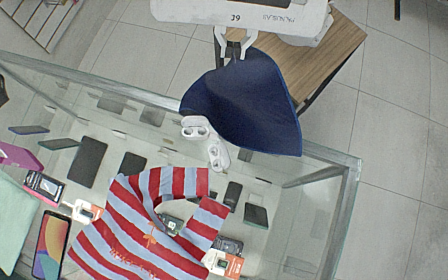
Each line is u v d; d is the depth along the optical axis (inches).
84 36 61.34
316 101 61.32
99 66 63.41
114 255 16.56
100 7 62.85
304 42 29.58
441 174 57.11
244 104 17.29
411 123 60.32
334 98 61.59
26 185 32.50
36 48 47.16
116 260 16.53
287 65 29.47
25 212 17.92
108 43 65.14
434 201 55.46
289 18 10.40
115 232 17.52
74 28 56.50
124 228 16.98
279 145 19.50
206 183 19.12
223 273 30.48
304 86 28.84
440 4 71.54
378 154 58.29
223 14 10.31
